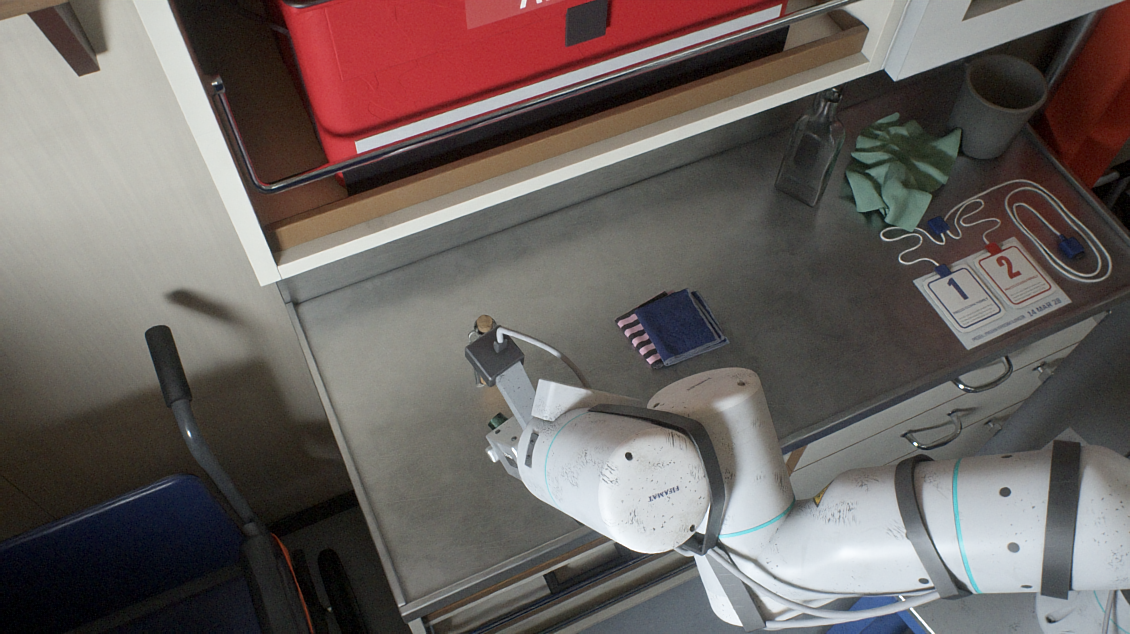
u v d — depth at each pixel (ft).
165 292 4.219
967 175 5.024
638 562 5.437
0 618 4.106
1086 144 5.354
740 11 2.793
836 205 4.909
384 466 4.140
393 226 2.688
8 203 3.483
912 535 2.390
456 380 4.360
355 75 2.334
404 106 2.522
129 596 4.472
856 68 3.044
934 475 2.443
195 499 4.020
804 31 3.115
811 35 3.106
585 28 2.538
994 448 7.093
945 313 4.568
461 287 4.619
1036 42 5.738
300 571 5.935
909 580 2.439
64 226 3.680
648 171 4.931
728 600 2.725
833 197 4.935
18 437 4.584
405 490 4.085
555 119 2.818
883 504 2.461
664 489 2.449
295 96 2.937
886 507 2.452
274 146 2.833
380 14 2.221
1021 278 4.677
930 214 4.887
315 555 6.610
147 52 3.237
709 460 2.507
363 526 6.721
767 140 5.129
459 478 4.116
